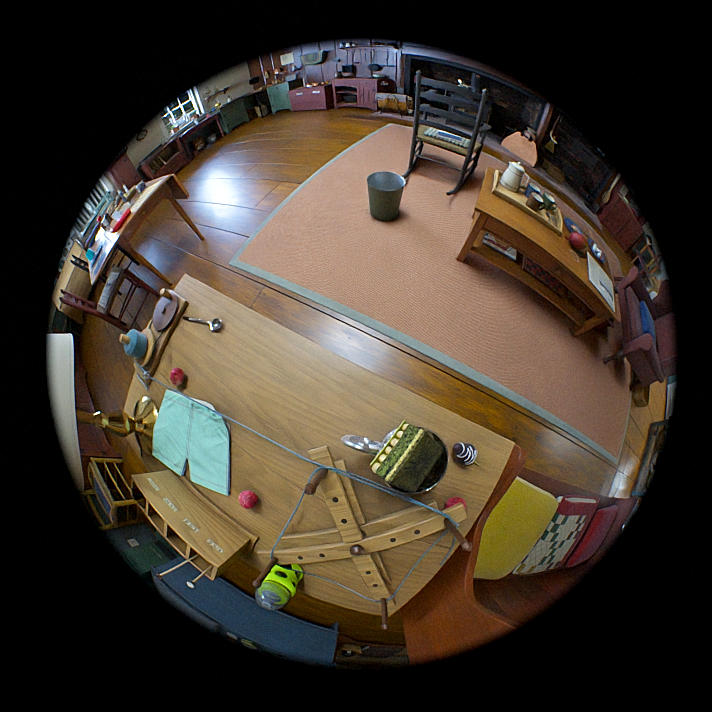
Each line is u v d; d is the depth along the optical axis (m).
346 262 1.297
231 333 0.443
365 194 1.454
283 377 0.419
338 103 2.063
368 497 0.363
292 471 0.376
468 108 0.665
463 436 0.384
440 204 1.424
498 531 0.456
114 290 0.849
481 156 1.691
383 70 1.247
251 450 0.385
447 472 0.369
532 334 1.168
